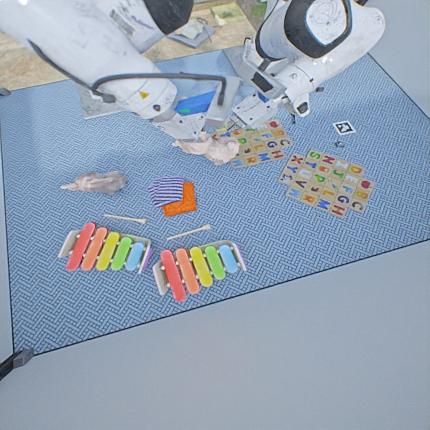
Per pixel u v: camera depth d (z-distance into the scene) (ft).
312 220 1.800
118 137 2.112
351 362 0.868
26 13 0.391
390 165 1.971
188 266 1.518
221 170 1.973
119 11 0.550
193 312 1.538
